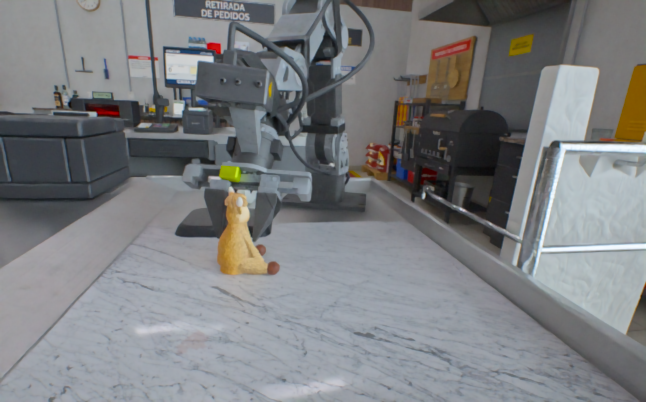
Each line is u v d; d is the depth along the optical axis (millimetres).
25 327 297
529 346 309
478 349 302
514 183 2585
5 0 4695
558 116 404
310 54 523
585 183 441
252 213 601
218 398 239
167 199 721
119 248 473
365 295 382
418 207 625
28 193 570
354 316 342
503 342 313
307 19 525
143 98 5338
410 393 251
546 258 469
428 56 5148
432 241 557
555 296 332
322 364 276
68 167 572
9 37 4821
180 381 253
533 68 3150
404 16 5669
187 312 336
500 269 403
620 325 538
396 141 5912
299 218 643
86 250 435
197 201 724
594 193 449
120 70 5174
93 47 5030
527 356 296
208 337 302
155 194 717
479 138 3073
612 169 442
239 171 438
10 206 540
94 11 4907
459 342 310
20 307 313
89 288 373
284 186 843
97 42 5021
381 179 5477
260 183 434
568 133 414
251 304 355
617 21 2434
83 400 233
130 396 238
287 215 657
